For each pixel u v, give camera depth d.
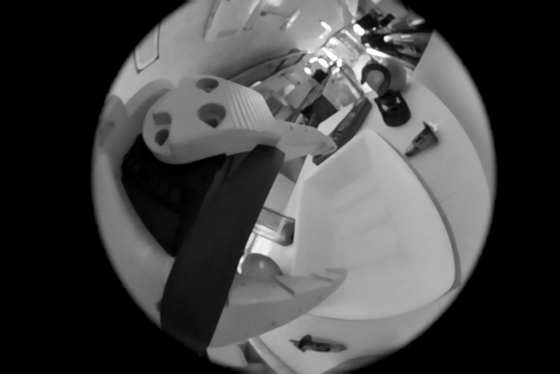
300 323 0.059
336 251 0.074
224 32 0.361
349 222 0.080
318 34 1.948
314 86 2.045
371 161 0.084
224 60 0.756
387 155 0.055
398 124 0.100
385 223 0.058
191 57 0.384
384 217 0.059
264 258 0.114
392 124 0.106
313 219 0.092
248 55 1.012
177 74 0.396
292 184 1.293
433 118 0.059
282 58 1.148
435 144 0.055
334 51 7.304
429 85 0.061
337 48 6.892
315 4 0.469
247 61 1.115
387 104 0.096
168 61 0.225
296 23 0.910
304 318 0.062
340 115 0.248
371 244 0.058
